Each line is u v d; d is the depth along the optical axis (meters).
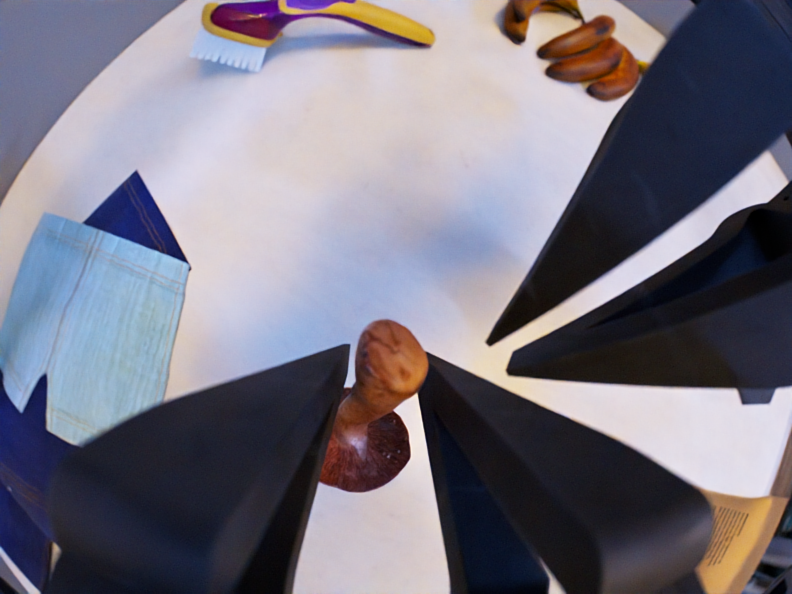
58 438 0.203
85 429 0.214
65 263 0.243
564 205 0.304
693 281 0.056
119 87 0.292
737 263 0.052
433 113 0.310
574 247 0.050
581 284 0.052
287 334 0.259
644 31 0.409
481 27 0.348
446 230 0.287
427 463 0.249
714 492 0.154
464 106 0.316
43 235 0.247
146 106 0.289
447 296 0.276
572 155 0.317
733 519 0.120
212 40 0.247
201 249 0.265
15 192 0.254
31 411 0.194
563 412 0.266
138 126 0.283
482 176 0.301
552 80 0.339
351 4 0.256
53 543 0.184
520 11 0.308
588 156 0.320
